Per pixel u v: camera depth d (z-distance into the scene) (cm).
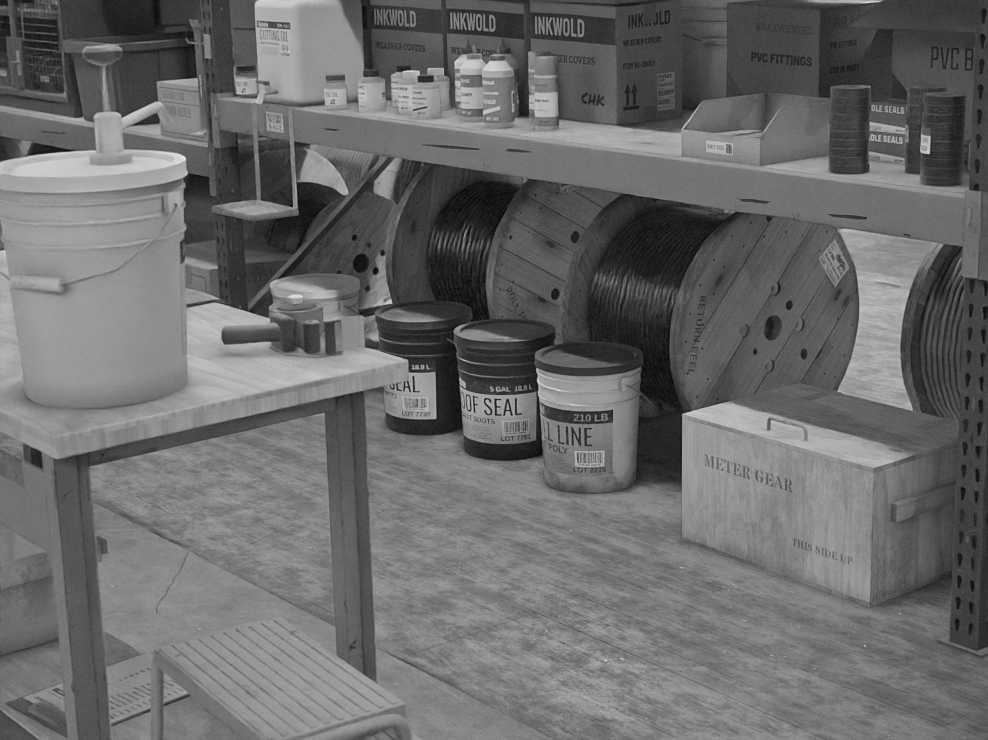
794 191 410.9
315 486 518.5
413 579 445.5
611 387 497.8
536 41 525.7
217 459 546.1
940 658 392.2
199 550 468.9
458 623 417.7
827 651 397.2
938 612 417.1
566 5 512.7
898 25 446.7
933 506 426.6
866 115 405.9
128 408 284.0
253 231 704.7
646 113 511.7
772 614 418.4
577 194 591.0
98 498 512.3
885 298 739.0
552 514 489.9
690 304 509.4
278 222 708.3
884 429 441.5
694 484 460.3
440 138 511.4
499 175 638.5
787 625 411.9
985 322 376.6
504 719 368.2
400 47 575.9
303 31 565.3
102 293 278.9
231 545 472.3
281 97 576.2
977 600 391.3
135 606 432.7
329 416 314.4
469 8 546.0
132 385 284.7
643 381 544.4
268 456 547.8
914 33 465.0
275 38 572.7
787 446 432.3
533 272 584.7
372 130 536.9
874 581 420.3
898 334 678.7
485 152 496.6
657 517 485.5
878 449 425.8
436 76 551.5
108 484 524.9
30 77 743.2
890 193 389.6
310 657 277.3
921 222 384.4
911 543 426.8
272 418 304.2
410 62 573.5
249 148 625.7
